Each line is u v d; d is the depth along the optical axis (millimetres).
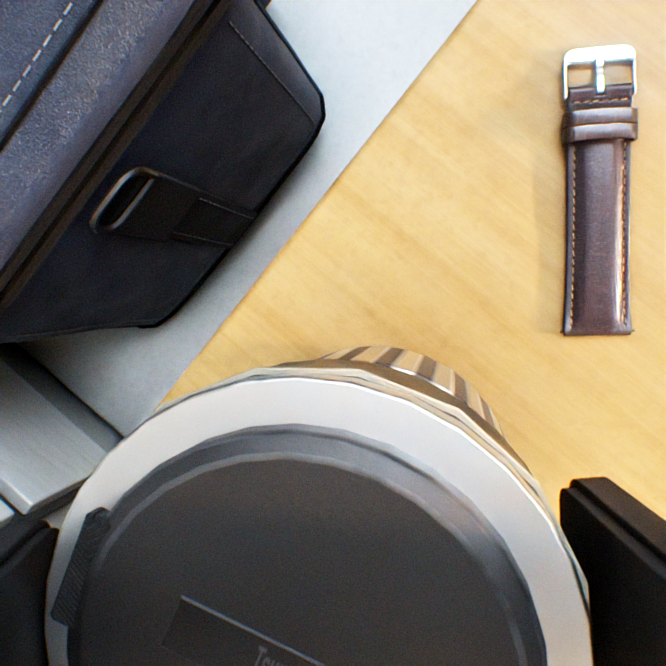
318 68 447
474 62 202
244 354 223
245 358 223
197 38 233
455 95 204
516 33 200
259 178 385
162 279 376
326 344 218
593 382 204
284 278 218
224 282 472
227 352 224
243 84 290
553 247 203
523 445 210
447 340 211
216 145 311
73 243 269
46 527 105
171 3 214
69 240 266
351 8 440
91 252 287
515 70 200
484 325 209
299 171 456
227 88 280
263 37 286
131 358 489
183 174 306
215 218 368
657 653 77
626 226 197
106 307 342
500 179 204
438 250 209
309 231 215
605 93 193
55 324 310
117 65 217
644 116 196
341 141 449
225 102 287
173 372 484
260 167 374
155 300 394
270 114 335
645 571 79
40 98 221
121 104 229
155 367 486
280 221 461
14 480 345
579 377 205
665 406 201
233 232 408
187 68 247
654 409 202
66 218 247
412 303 212
